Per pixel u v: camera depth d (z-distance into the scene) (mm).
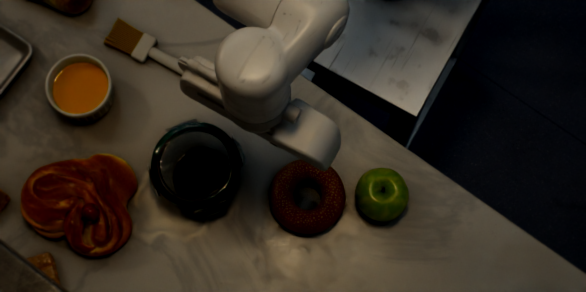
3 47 1365
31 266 813
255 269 1291
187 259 1294
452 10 1509
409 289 1285
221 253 1296
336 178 1290
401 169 1325
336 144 1093
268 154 1330
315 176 1290
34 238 1300
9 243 1299
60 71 1329
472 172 2248
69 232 1259
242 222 1306
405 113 1477
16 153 1329
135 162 1326
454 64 2166
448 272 1291
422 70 1485
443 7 1511
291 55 935
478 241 1301
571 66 2312
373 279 1288
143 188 1317
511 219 2221
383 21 1505
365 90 1479
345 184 1320
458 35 1499
